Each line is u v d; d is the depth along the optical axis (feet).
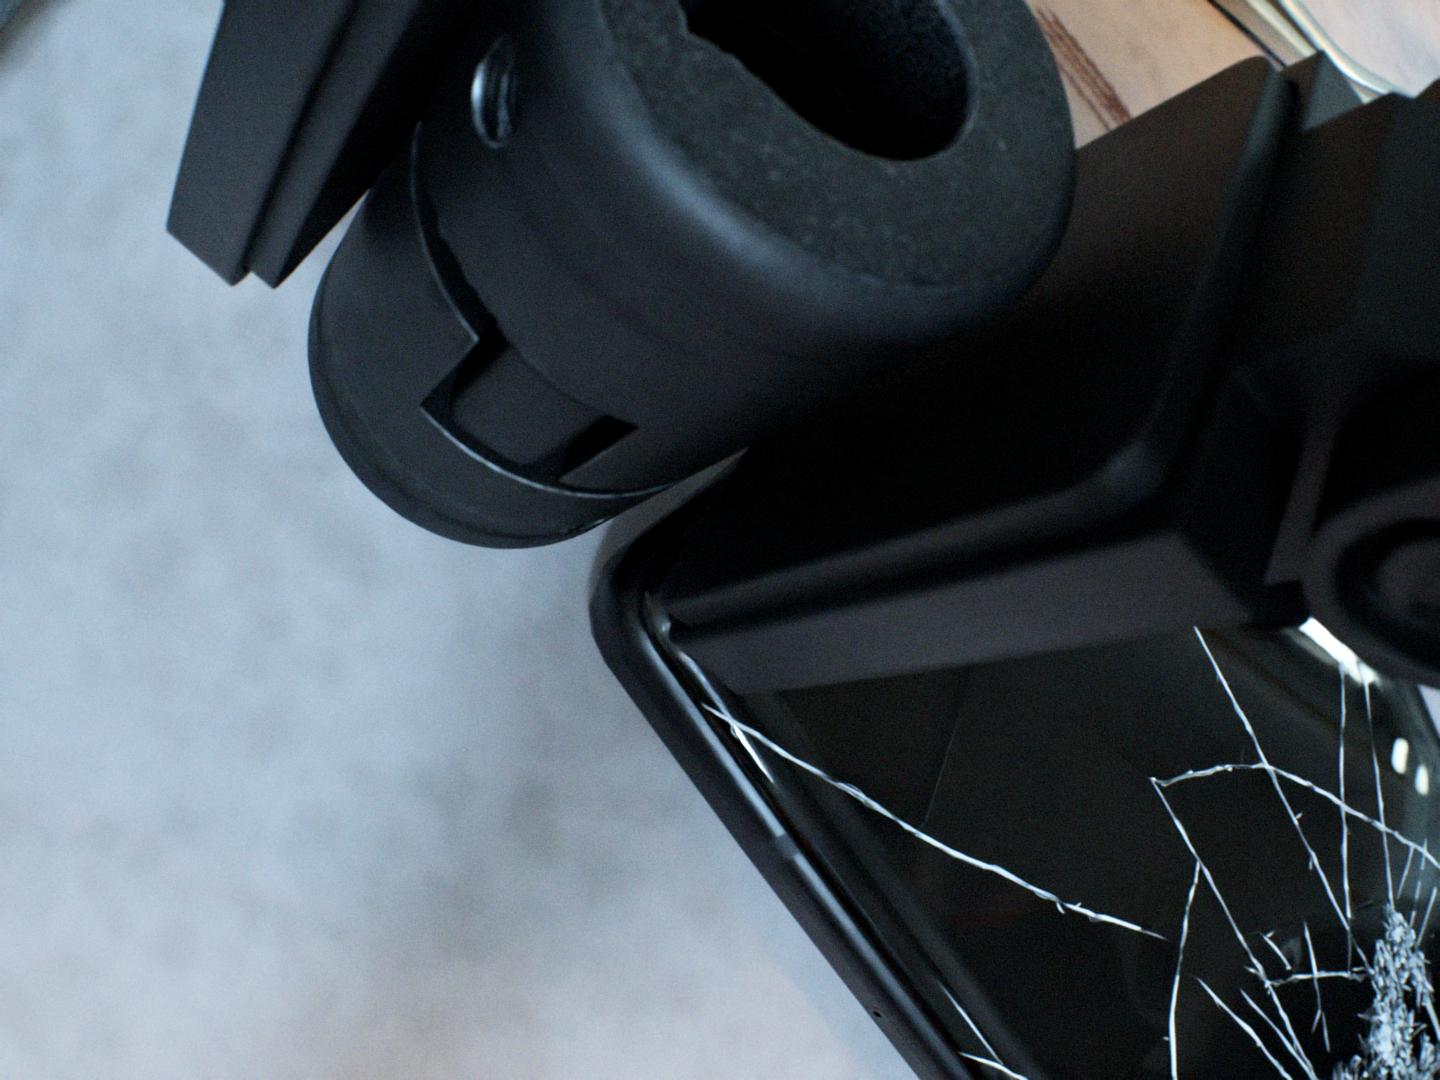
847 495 0.197
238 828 0.236
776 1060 0.285
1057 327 0.175
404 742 0.258
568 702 0.279
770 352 0.166
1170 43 0.472
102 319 0.242
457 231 0.177
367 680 0.257
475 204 0.170
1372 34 0.605
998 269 0.165
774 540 0.210
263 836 0.238
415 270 0.193
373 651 0.259
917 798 0.277
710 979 0.281
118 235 0.247
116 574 0.234
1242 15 0.500
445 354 0.199
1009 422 0.168
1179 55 0.473
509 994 0.257
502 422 0.208
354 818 0.249
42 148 0.240
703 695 0.258
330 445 0.264
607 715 0.284
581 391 0.187
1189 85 0.471
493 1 0.166
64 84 0.244
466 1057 0.249
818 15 0.188
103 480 0.236
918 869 0.274
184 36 0.262
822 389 0.181
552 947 0.264
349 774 0.251
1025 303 0.191
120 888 0.220
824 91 0.200
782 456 0.236
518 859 0.265
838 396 0.192
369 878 0.248
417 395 0.215
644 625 0.257
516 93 0.168
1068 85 0.425
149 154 0.253
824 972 0.297
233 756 0.239
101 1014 0.212
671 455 0.208
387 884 0.249
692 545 0.244
